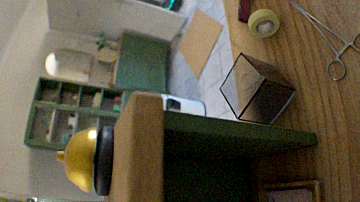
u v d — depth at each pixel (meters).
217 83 1.861
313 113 0.253
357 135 0.189
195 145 0.210
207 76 2.049
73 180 0.183
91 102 2.727
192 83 2.343
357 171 0.181
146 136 0.127
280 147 0.244
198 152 0.255
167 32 3.082
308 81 0.266
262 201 0.293
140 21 2.828
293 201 0.244
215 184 0.308
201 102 2.066
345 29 0.212
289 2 0.307
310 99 0.260
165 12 2.679
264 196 0.298
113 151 0.190
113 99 2.892
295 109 0.283
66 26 2.770
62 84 2.406
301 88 0.277
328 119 0.230
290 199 0.249
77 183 0.184
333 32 0.227
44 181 2.141
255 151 0.265
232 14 0.472
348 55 0.208
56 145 2.057
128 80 2.674
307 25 0.272
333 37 0.230
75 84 2.425
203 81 2.111
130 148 0.121
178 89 2.703
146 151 0.124
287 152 0.284
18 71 2.375
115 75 2.592
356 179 0.180
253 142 0.203
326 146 0.226
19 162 2.059
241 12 0.403
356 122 0.193
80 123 2.566
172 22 2.873
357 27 0.195
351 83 0.203
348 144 0.198
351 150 0.193
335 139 0.216
